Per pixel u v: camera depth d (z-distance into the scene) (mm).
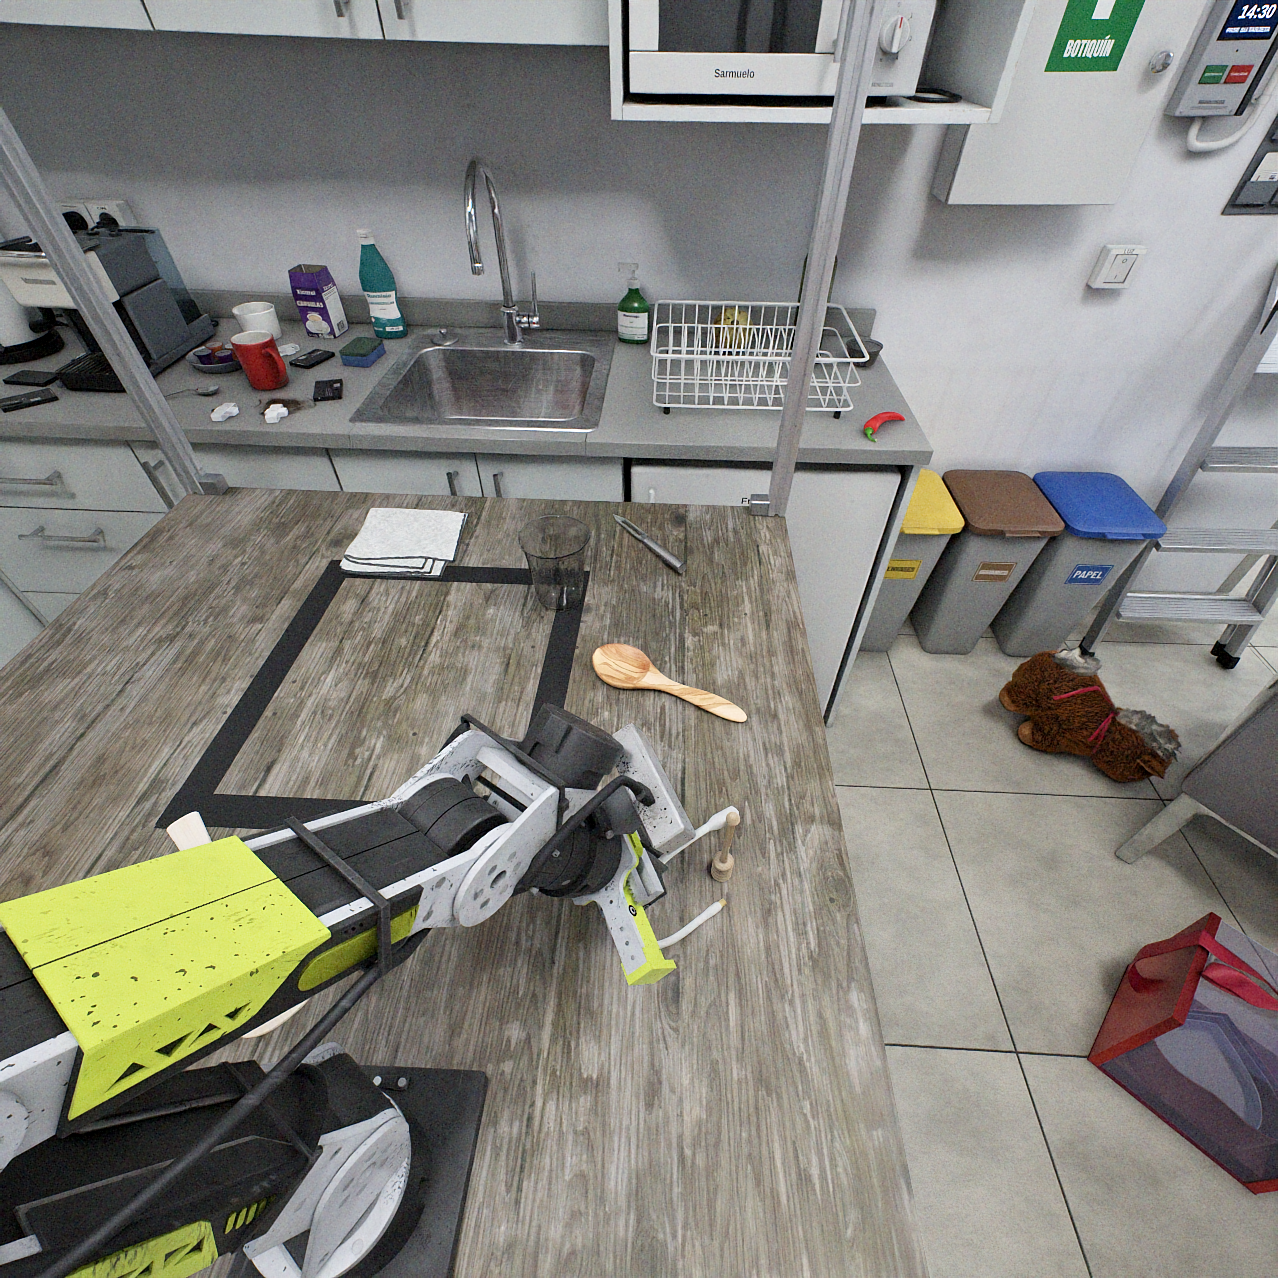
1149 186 1427
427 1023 540
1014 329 1637
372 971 273
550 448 1244
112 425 1250
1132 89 1219
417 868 303
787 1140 488
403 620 890
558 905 611
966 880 1545
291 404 1324
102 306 915
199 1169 267
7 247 1229
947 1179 1157
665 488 1320
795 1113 500
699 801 692
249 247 1574
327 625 882
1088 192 1329
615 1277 436
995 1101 1238
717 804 689
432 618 894
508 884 357
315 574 960
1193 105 1298
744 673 826
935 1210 1128
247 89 1369
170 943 221
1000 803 1696
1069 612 1921
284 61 1335
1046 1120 1220
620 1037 534
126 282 1324
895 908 1495
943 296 1589
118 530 1460
